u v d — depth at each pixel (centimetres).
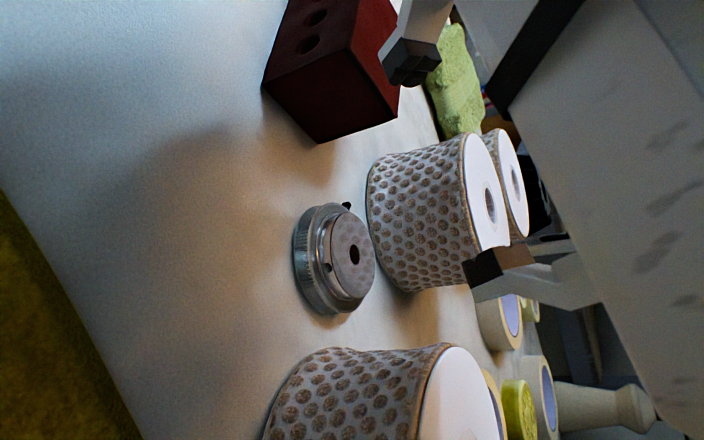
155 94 16.3
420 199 27.0
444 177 26.4
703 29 8.6
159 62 16.8
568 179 10.9
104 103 14.5
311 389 18.2
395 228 27.8
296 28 22.9
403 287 30.1
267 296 19.4
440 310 36.8
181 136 17.0
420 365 16.8
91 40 14.5
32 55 12.8
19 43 12.6
